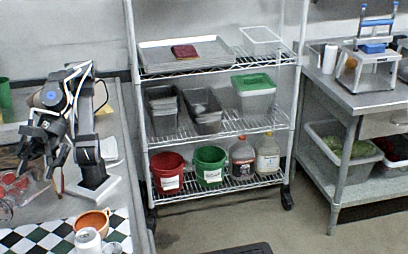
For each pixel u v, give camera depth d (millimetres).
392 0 2476
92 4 2071
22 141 1092
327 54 2196
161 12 2175
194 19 2238
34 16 2033
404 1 2500
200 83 2447
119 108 1946
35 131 1009
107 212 1316
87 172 1428
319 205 2686
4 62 2110
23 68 2149
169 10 2180
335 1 2388
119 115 1942
